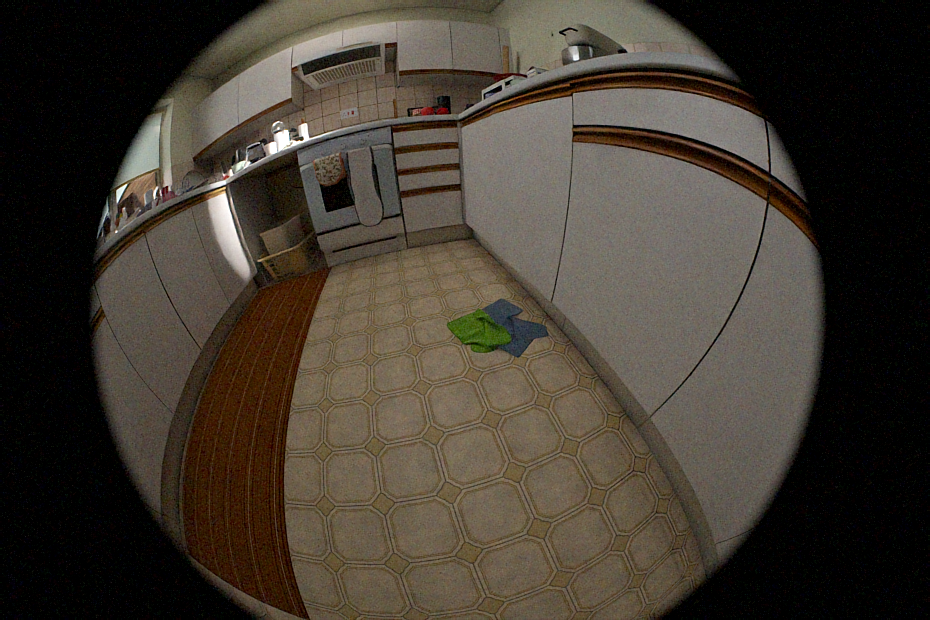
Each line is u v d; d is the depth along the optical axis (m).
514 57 0.933
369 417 0.599
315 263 1.561
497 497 0.413
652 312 0.365
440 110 1.039
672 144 0.195
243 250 1.084
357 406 0.628
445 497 0.420
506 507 0.390
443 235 1.581
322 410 0.608
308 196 1.094
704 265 0.221
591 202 0.460
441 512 0.389
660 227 0.297
